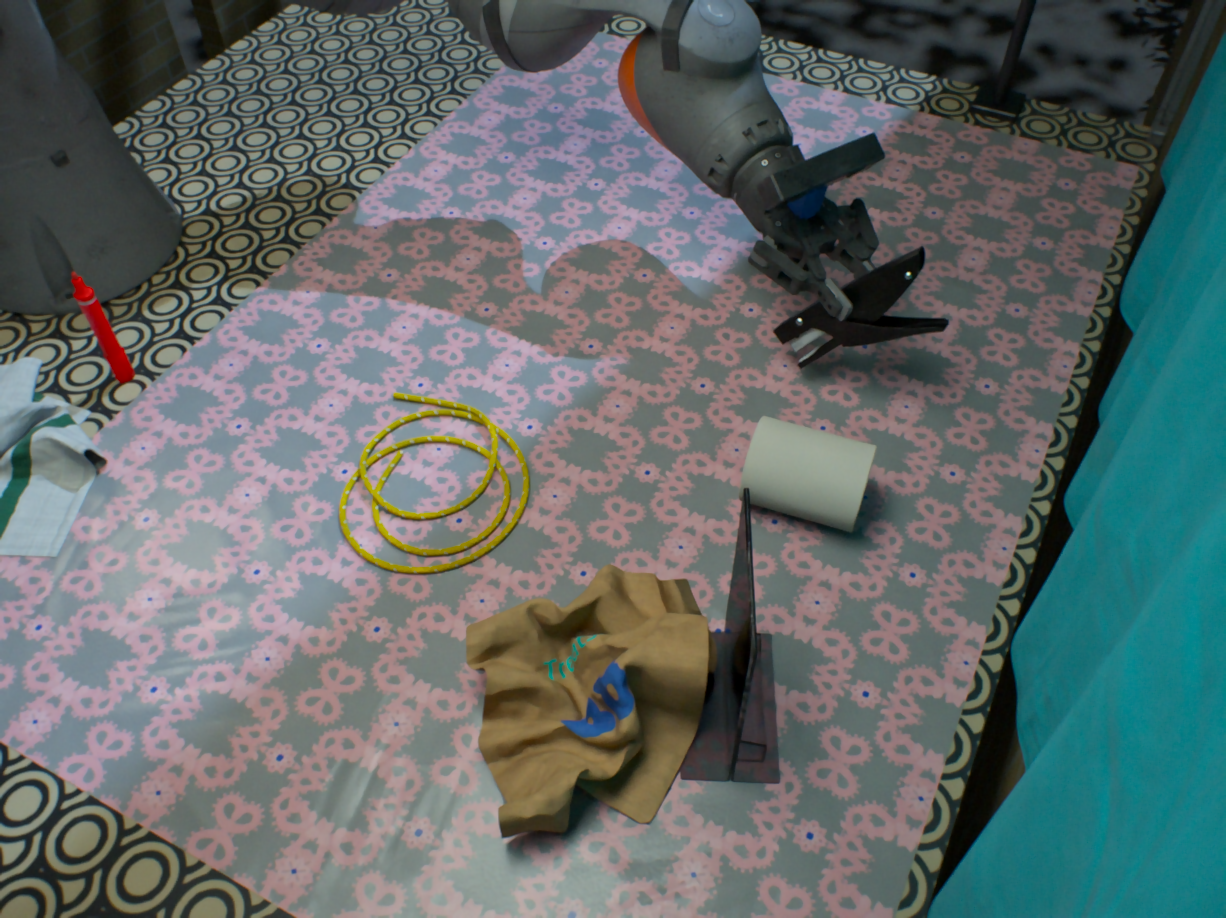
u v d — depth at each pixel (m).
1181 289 0.775
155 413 1.050
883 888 0.746
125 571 0.927
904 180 1.293
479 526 0.956
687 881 0.750
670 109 1.028
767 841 0.768
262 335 1.123
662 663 0.767
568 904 0.741
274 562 0.932
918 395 1.057
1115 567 0.673
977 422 1.033
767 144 1.011
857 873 0.753
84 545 0.946
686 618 0.800
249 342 1.116
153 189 1.218
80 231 1.114
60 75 1.031
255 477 0.996
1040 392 1.059
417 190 1.289
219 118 1.398
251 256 1.210
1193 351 0.610
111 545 0.946
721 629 0.884
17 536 0.951
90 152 1.096
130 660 0.870
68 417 1.024
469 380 1.077
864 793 0.791
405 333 1.123
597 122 1.382
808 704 0.839
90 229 1.120
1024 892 0.551
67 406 1.057
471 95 1.428
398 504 0.973
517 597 0.906
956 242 1.214
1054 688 0.754
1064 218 1.242
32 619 0.896
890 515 0.960
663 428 1.032
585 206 1.265
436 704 0.842
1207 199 0.858
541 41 1.052
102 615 0.898
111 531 0.956
